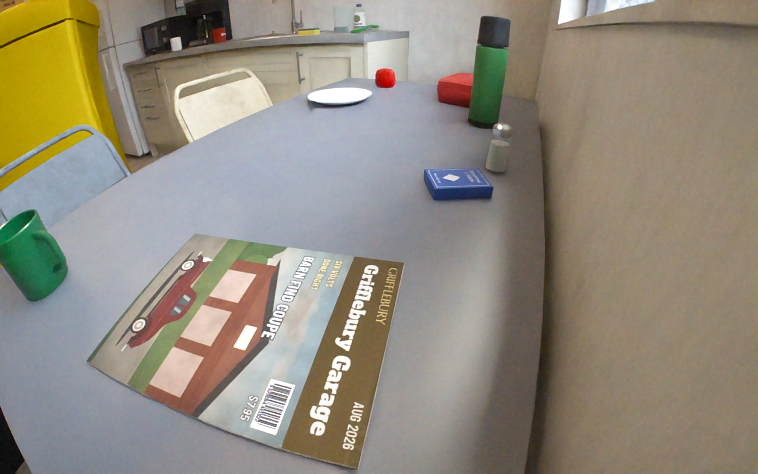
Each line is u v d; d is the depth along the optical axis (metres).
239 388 0.222
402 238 0.388
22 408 0.161
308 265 0.339
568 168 0.470
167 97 1.986
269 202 0.450
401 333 0.278
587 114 0.391
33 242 0.247
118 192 0.485
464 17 1.566
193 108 1.025
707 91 0.113
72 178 0.663
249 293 0.303
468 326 0.285
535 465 0.237
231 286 0.310
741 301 0.077
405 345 0.268
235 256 0.347
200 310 0.282
